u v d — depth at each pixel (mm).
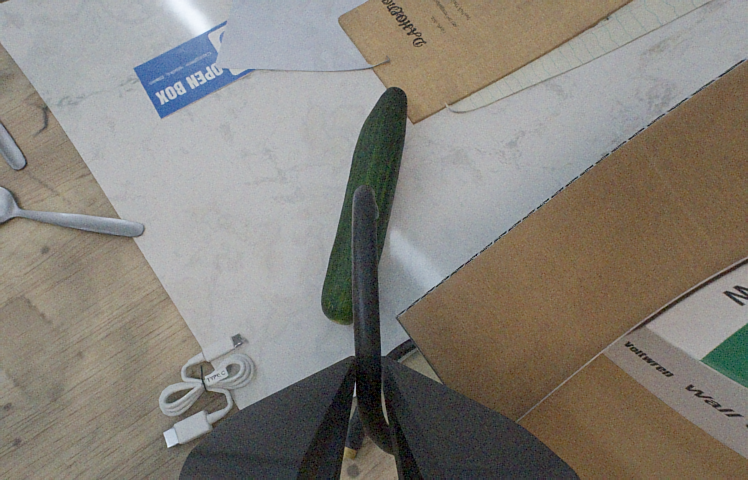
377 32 415
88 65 458
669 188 189
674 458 268
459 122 373
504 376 181
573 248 184
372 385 132
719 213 193
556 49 383
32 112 449
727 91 189
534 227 180
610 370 287
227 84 424
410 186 358
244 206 373
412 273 331
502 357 181
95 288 368
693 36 366
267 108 408
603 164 184
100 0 487
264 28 443
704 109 189
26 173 422
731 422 255
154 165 402
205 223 373
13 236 398
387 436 147
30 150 432
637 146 186
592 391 284
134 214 386
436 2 416
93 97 443
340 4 441
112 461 314
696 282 194
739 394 238
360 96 398
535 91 373
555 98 368
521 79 377
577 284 185
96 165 412
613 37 377
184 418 318
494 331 180
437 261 331
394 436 121
